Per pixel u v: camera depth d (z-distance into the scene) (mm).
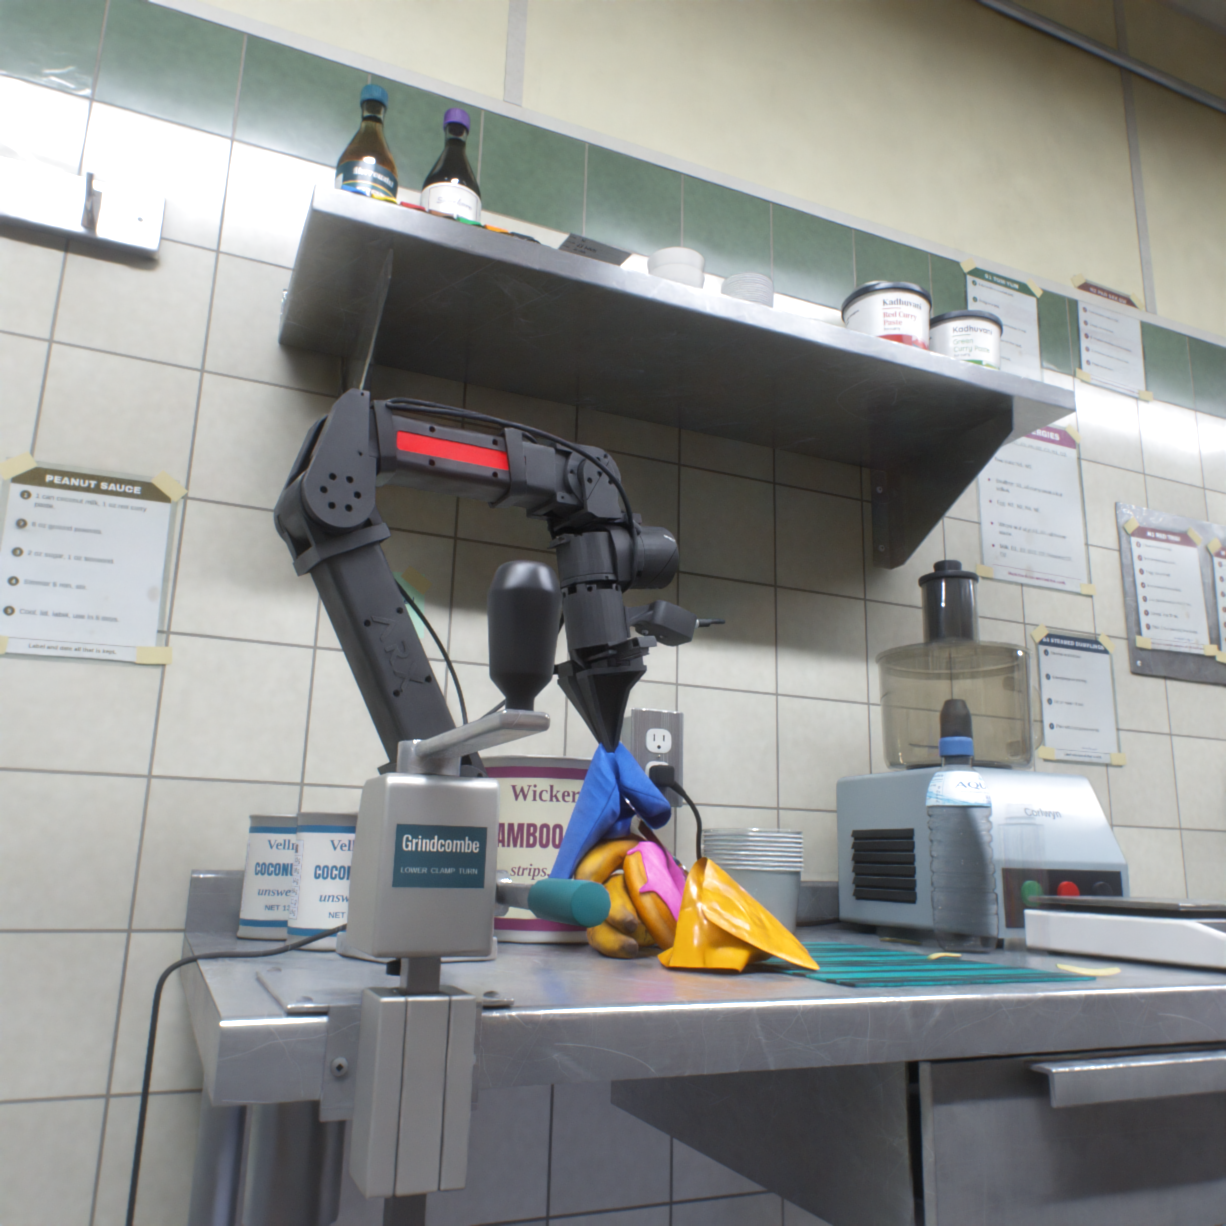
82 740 1023
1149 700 1659
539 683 416
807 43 1646
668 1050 586
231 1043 496
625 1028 578
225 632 1100
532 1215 1106
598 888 431
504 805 1006
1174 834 1620
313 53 1281
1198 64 2099
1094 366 1770
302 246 995
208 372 1149
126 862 1017
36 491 1051
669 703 1301
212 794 1062
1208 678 1719
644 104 1483
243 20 1252
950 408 1307
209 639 1092
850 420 1349
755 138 1558
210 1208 915
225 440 1141
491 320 1121
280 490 1155
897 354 1199
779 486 1442
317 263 1021
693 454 1394
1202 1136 751
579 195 1404
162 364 1130
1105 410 1760
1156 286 1890
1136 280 1869
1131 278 1864
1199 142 2043
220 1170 924
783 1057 614
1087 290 1804
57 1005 970
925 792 1152
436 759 536
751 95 1573
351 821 871
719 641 1350
